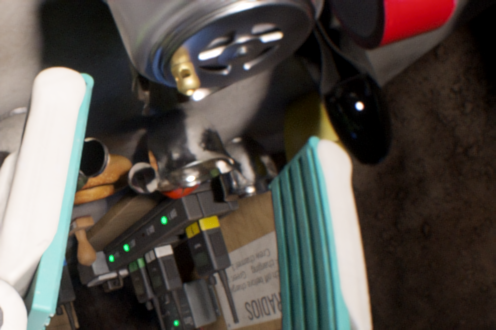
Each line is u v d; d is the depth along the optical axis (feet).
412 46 1.635
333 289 0.350
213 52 0.562
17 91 1.365
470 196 3.261
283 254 0.431
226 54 0.562
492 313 3.240
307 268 0.388
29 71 1.282
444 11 0.738
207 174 1.838
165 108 1.136
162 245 3.082
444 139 3.367
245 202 3.126
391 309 4.389
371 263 4.620
